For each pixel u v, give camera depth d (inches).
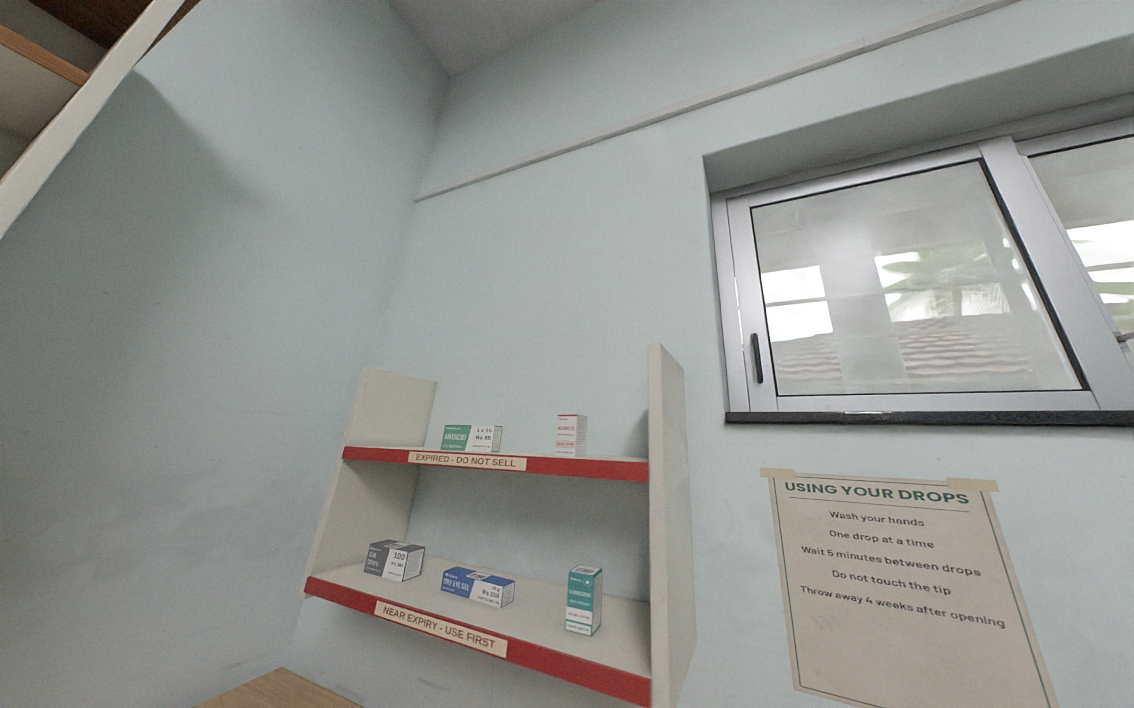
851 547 16.65
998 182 23.60
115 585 20.68
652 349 17.26
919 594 15.25
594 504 22.15
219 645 24.26
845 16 27.28
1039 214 22.12
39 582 18.54
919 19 24.09
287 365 29.57
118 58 16.63
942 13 23.56
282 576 27.79
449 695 21.70
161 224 23.87
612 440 23.11
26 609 18.14
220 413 25.53
